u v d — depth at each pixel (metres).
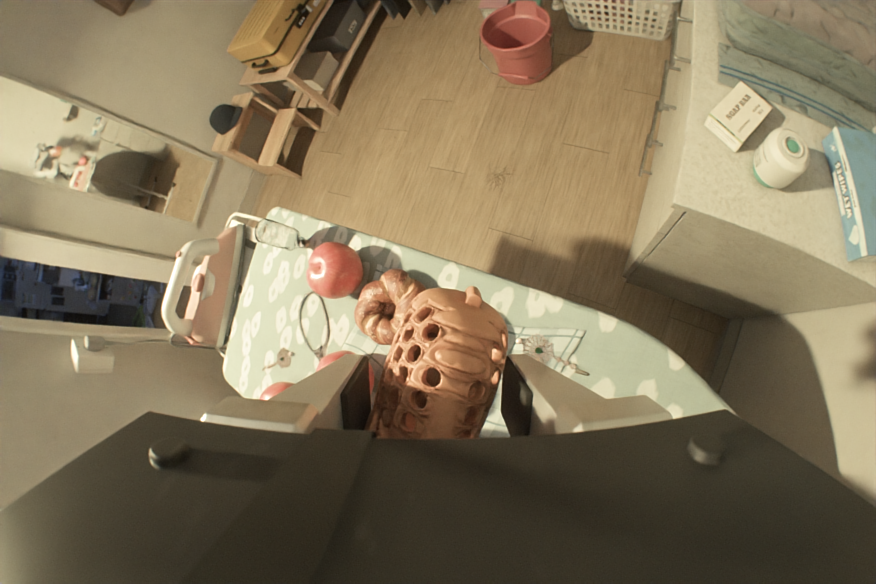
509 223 1.327
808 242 0.299
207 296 0.619
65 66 0.805
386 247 0.501
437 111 1.540
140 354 0.642
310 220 0.578
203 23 1.295
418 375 0.094
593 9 1.107
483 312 0.106
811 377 0.429
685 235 0.500
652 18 1.101
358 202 1.664
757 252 0.409
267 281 0.607
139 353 0.643
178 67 1.305
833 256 0.277
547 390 0.083
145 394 0.522
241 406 0.062
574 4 1.269
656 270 0.796
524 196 1.314
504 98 1.401
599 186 1.192
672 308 1.035
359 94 1.781
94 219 1.216
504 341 0.109
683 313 1.016
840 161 0.250
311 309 0.549
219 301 0.638
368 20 1.706
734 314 0.848
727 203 0.359
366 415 0.112
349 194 1.697
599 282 1.157
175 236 1.657
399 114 1.634
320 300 0.538
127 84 1.118
